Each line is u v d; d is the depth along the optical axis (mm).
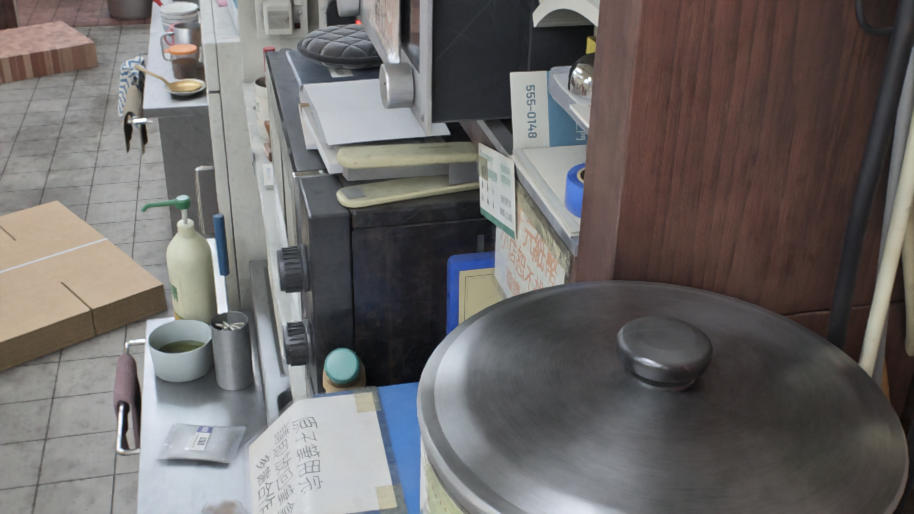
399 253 790
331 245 773
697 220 519
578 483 358
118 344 3287
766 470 364
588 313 455
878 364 553
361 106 860
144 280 3453
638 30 461
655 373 390
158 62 3219
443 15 676
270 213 1302
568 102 613
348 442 720
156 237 3960
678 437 375
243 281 2016
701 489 355
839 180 529
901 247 508
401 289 806
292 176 826
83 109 5209
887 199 508
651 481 358
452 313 804
